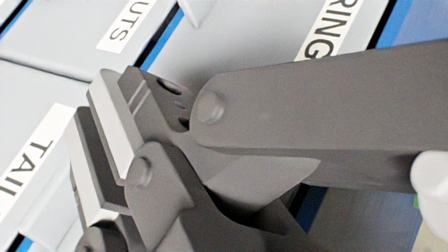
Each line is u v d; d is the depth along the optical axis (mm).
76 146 123
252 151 78
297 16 286
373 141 60
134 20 323
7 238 263
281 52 276
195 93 278
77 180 117
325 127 66
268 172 89
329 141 65
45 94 312
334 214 247
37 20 353
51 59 327
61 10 351
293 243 89
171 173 88
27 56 336
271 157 86
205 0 301
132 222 107
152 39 474
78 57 321
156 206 88
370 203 297
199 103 86
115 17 331
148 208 90
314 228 228
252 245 80
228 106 82
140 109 114
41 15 355
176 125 106
